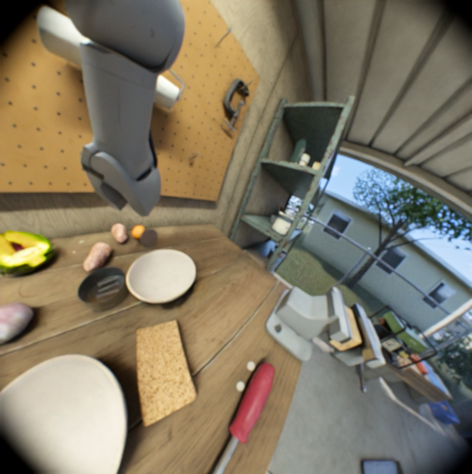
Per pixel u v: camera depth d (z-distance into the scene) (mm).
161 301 118
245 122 345
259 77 209
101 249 135
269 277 353
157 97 104
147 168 116
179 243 328
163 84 89
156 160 122
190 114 198
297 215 462
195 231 438
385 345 395
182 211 408
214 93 189
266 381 85
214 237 456
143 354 70
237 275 308
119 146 59
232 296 238
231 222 715
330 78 290
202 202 461
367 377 421
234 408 63
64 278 71
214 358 115
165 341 95
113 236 211
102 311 87
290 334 175
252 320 197
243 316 200
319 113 304
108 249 152
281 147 618
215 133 287
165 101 118
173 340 100
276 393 85
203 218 518
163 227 365
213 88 177
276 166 506
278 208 1240
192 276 187
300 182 584
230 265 344
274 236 560
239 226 819
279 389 91
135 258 200
